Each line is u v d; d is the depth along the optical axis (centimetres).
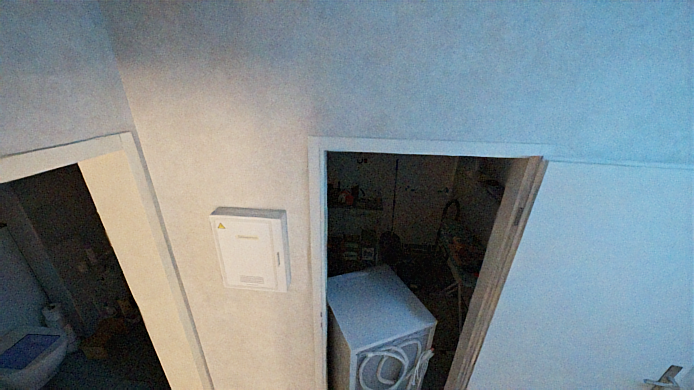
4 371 177.7
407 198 370.2
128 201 116.9
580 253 107.6
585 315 118.4
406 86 96.6
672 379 119.7
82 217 238.4
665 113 92.4
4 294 205.3
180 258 142.0
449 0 85.0
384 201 375.5
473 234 267.5
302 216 123.8
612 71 88.7
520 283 118.9
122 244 127.8
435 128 101.8
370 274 210.1
